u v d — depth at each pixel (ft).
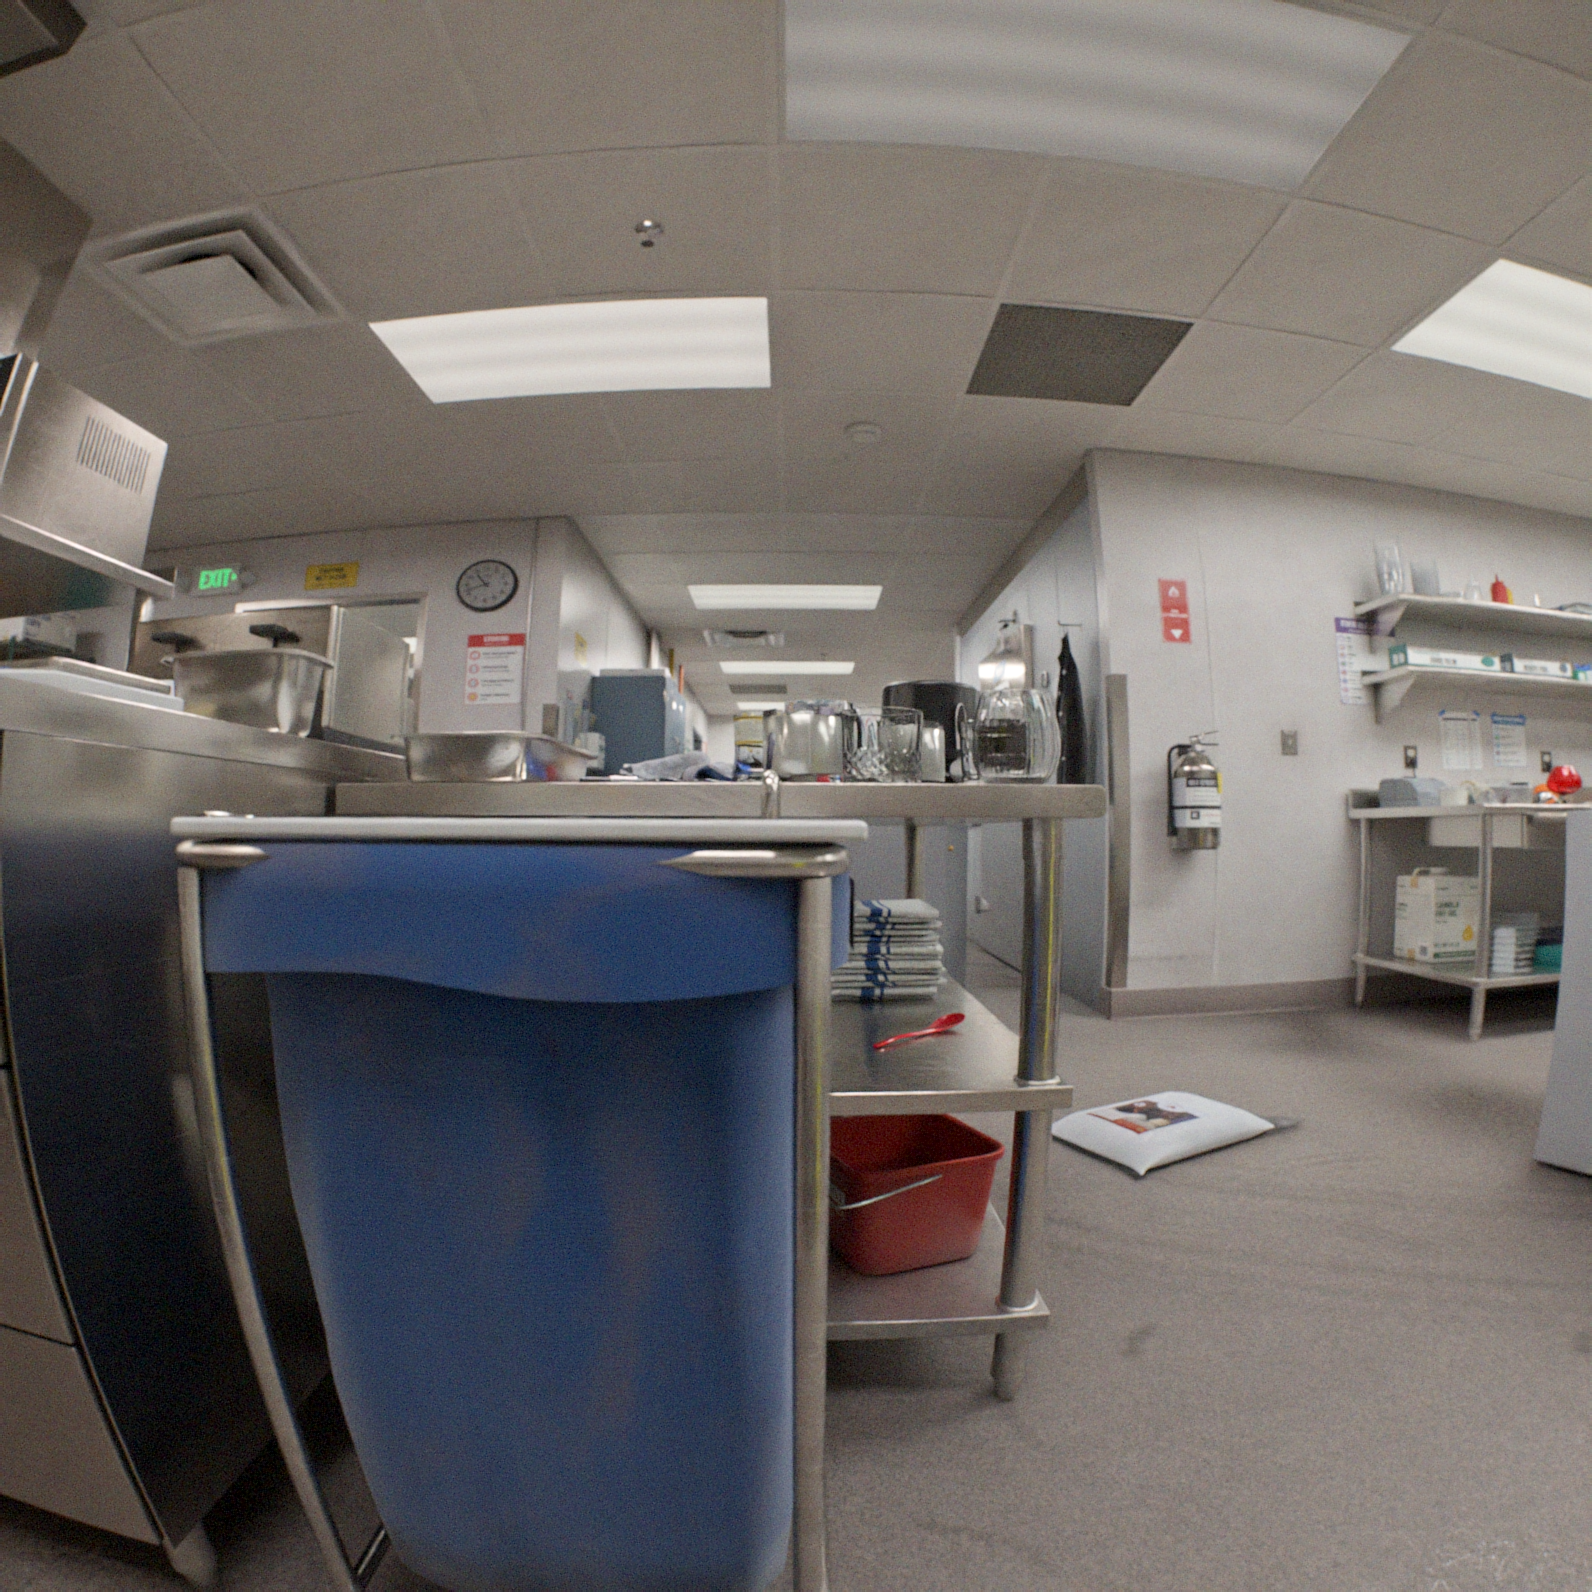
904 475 11.345
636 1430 1.438
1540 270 5.047
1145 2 3.228
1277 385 8.003
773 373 8.462
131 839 1.726
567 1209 1.462
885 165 5.082
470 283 6.462
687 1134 1.462
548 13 3.427
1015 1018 10.215
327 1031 1.455
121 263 5.152
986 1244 3.360
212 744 2.045
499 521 12.835
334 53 3.481
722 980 1.380
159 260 5.316
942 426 9.751
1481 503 10.239
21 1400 1.259
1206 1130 5.456
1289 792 10.064
